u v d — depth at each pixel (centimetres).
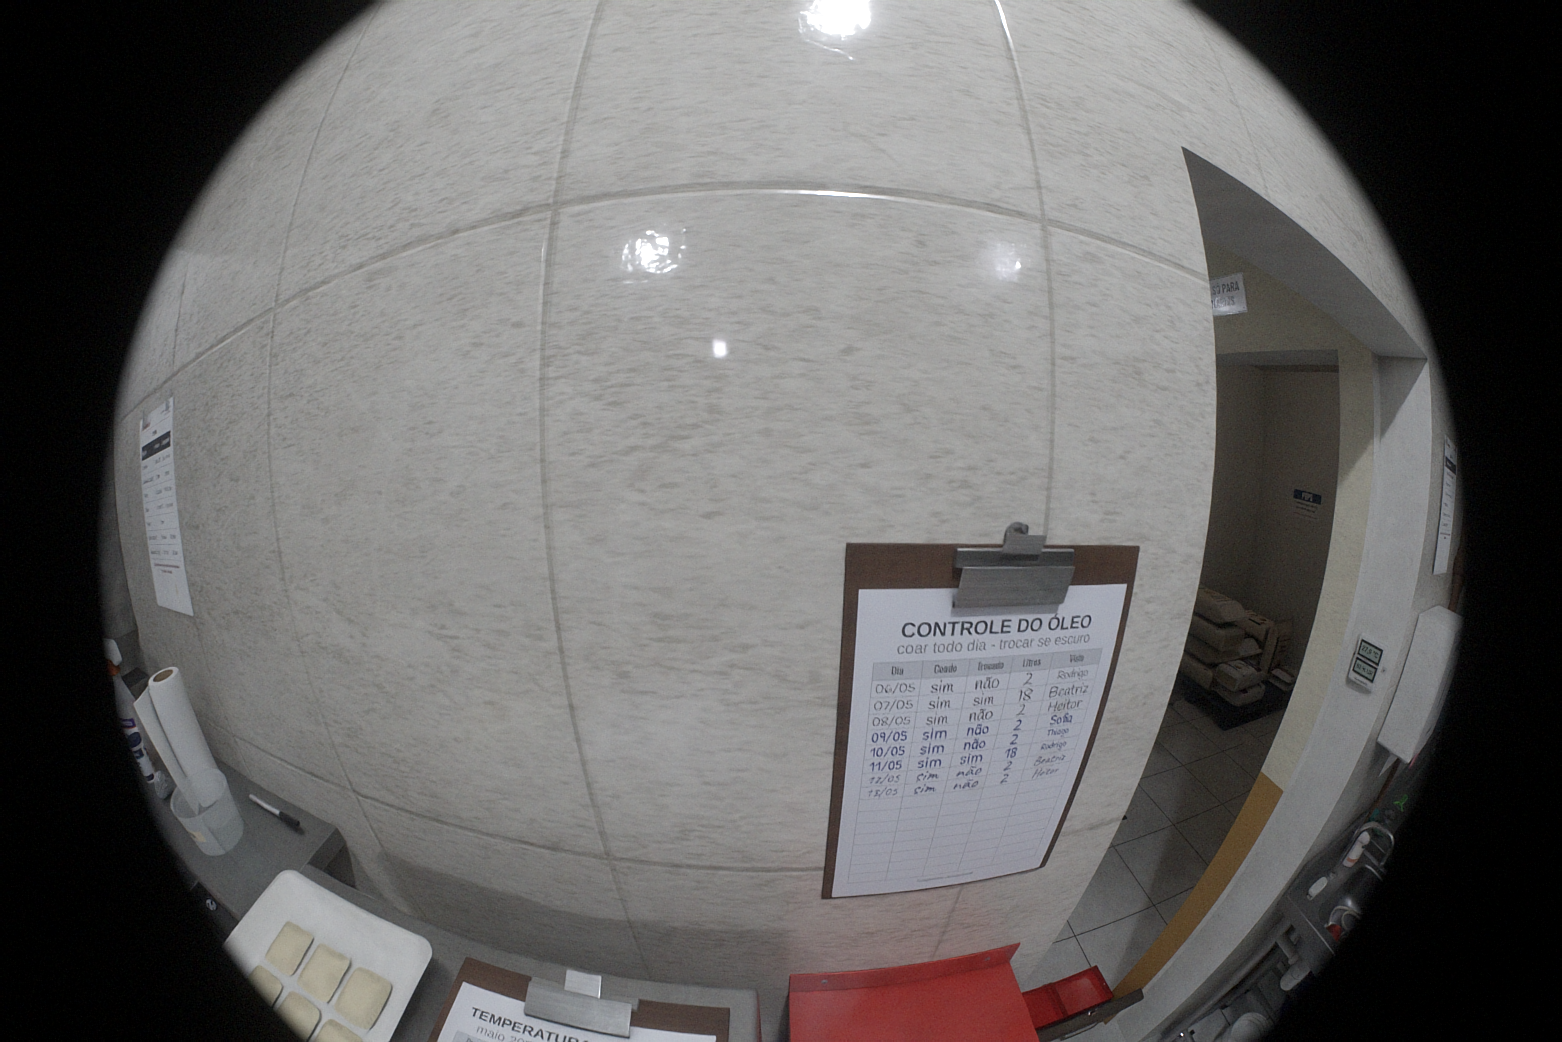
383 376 27.8
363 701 34.2
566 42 21.5
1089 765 36.5
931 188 25.9
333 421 28.3
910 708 33.8
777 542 31.3
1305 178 21.4
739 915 39.8
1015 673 33.4
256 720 35.6
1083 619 32.6
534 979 25.9
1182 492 30.8
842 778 35.2
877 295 27.8
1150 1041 73.4
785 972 42.9
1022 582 30.8
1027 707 34.2
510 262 26.5
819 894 39.1
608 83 23.1
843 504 30.8
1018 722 34.5
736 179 25.8
